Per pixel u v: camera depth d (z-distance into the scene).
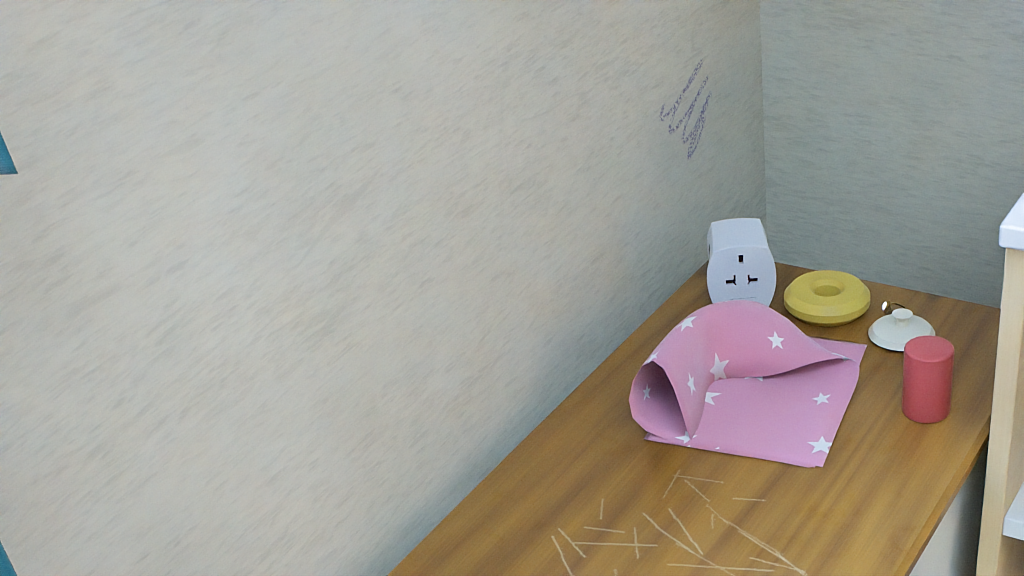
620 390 1.162
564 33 1.064
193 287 0.794
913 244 1.442
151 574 0.828
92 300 0.728
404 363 1.003
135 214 0.737
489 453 1.141
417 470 1.055
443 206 0.991
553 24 1.047
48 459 0.730
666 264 1.331
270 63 0.795
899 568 0.966
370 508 1.014
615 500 1.046
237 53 0.769
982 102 1.304
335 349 0.928
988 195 1.364
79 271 0.714
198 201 0.777
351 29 0.848
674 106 1.256
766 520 1.016
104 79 0.690
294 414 0.909
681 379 1.078
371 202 0.918
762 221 1.506
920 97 1.333
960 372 1.151
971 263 1.422
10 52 0.632
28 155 0.661
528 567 0.992
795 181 1.466
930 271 1.453
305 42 0.816
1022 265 0.945
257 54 0.783
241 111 0.786
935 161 1.369
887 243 1.458
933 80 1.315
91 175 0.702
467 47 0.960
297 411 0.911
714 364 1.148
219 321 0.822
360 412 0.972
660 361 1.059
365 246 0.926
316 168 0.859
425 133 0.947
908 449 1.072
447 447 1.083
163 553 0.832
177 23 0.722
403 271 0.971
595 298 1.226
